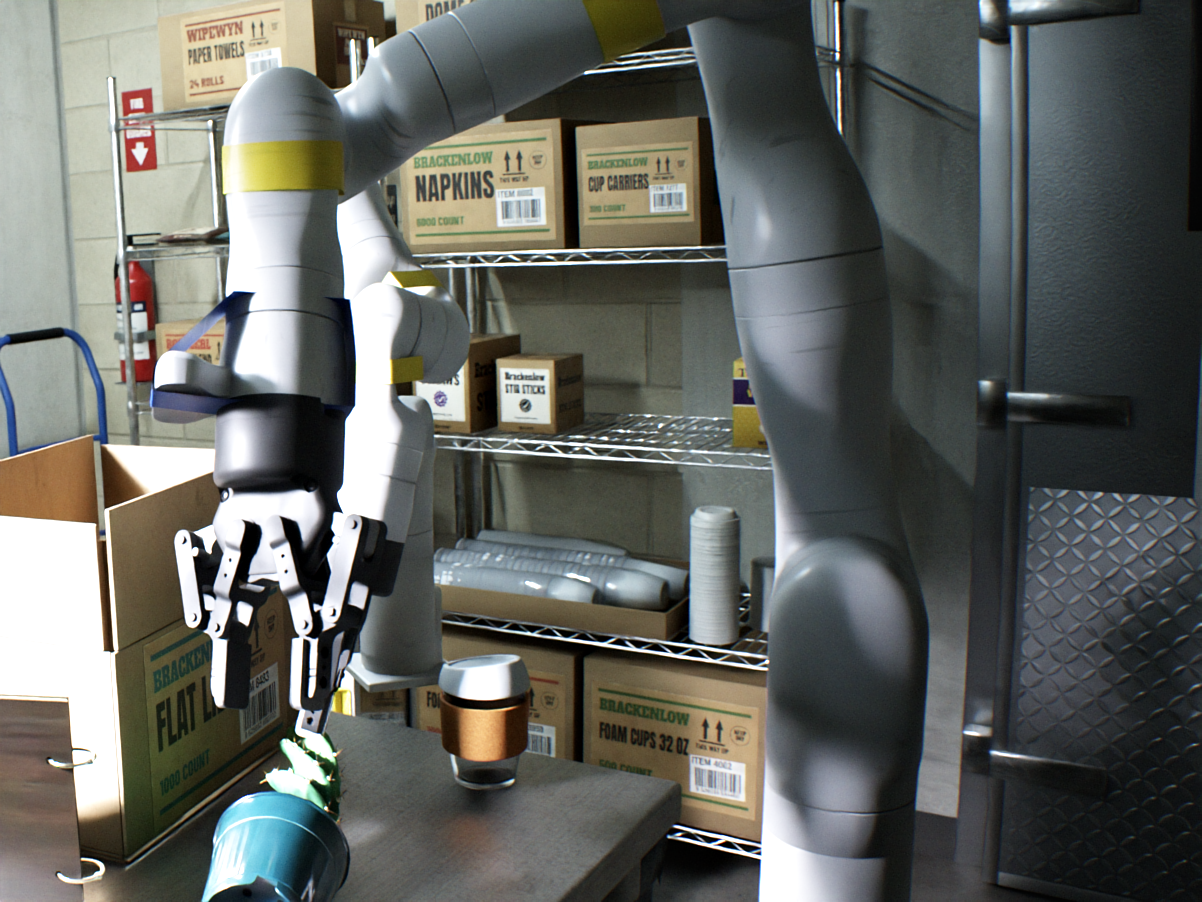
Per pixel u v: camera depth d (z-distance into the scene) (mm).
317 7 3117
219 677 766
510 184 2836
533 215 2814
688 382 3044
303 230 778
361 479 1091
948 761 2761
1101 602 2438
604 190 2718
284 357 759
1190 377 2292
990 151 2538
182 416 818
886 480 822
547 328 3264
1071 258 2396
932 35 2585
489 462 3426
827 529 841
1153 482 2355
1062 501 2462
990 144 2536
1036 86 2392
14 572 1227
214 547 803
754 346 807
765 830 849
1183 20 2217
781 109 800
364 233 1175
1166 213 2281
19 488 1479
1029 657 2537
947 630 2730
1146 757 2416
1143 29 2261
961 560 2694
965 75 2556
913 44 2612
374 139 830
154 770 1236
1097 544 2430
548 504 3330
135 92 4024
